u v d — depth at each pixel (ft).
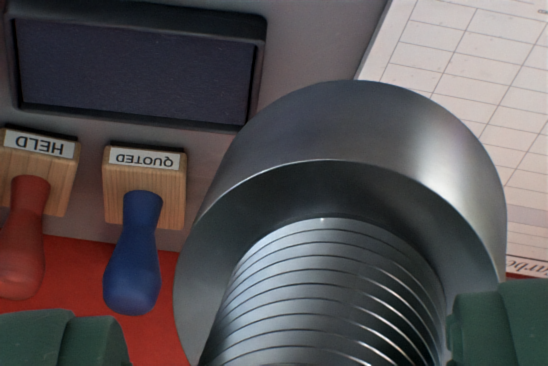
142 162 2.171
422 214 0.435
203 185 2.281
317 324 0.385
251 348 0.380
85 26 1.911
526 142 2.065
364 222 0.436
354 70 1.997
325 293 0.399
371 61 1.940
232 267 0.453
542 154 2.086
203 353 0.403
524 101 1.983
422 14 1.848
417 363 0.396
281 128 0.467
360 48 1.954
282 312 0.394
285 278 0.409
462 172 0.458
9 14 1.889
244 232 0.447
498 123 2.032
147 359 2.398
